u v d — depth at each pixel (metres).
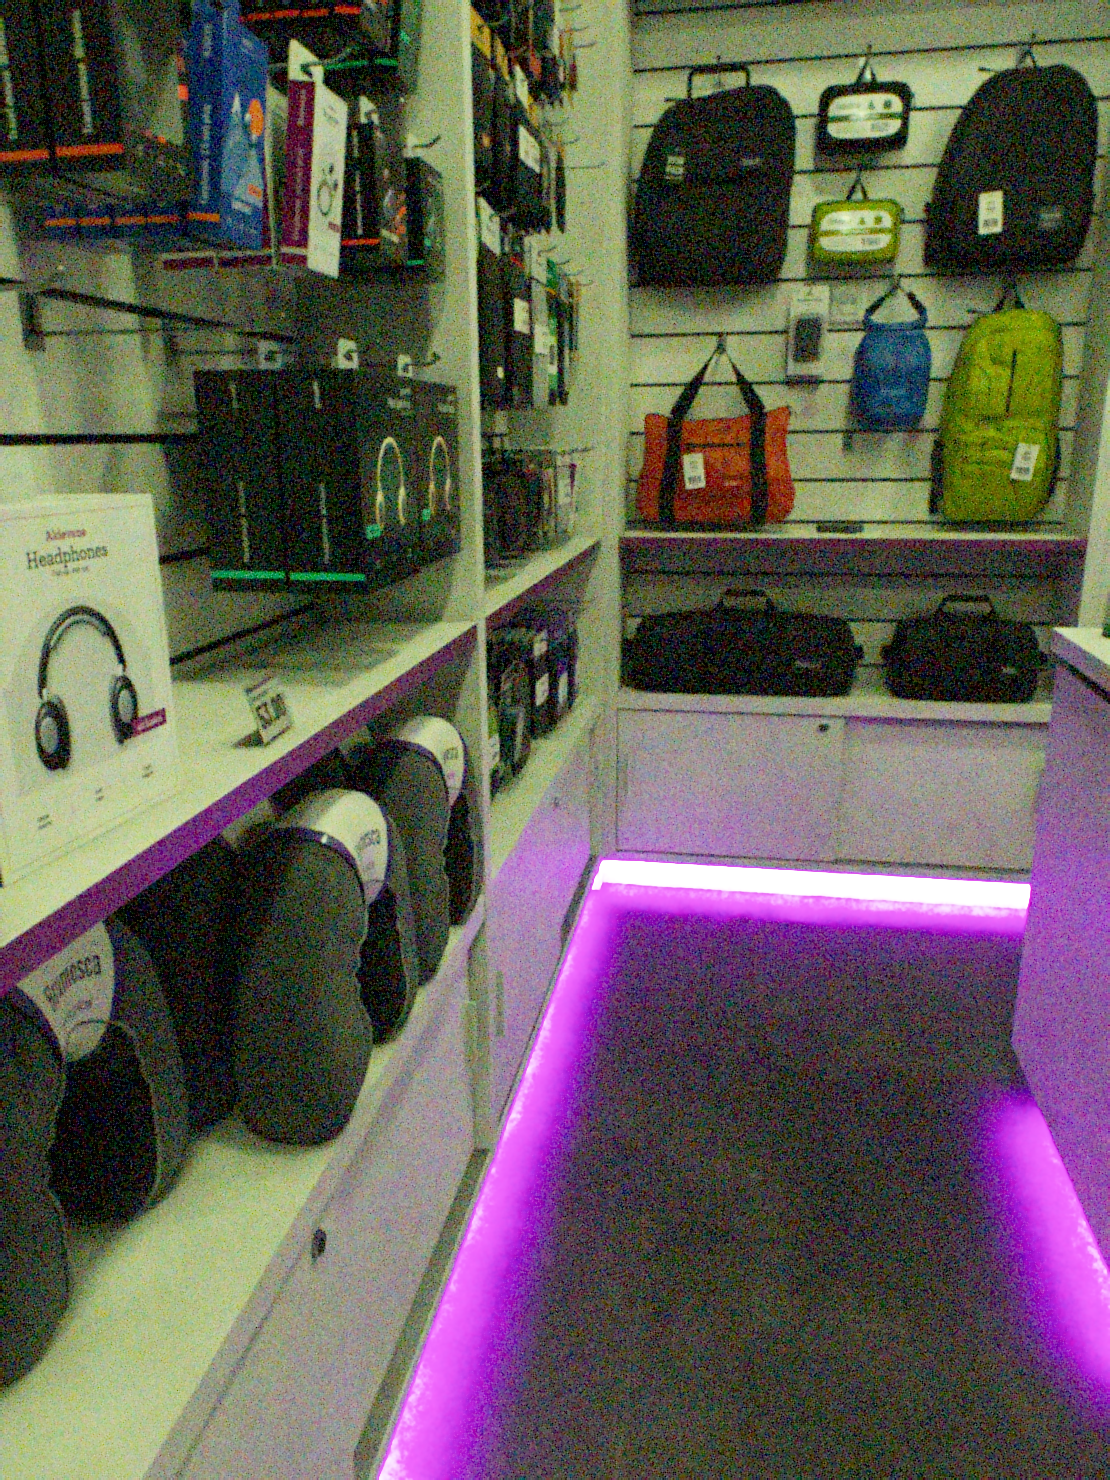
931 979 2.397
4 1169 0.712
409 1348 1.297
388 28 1.172
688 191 2.461
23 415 0.868
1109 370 2.336
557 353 2.306
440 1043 1.442
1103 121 2.404
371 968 1.122
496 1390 1.378
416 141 1.230
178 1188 0.946
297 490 1.006
